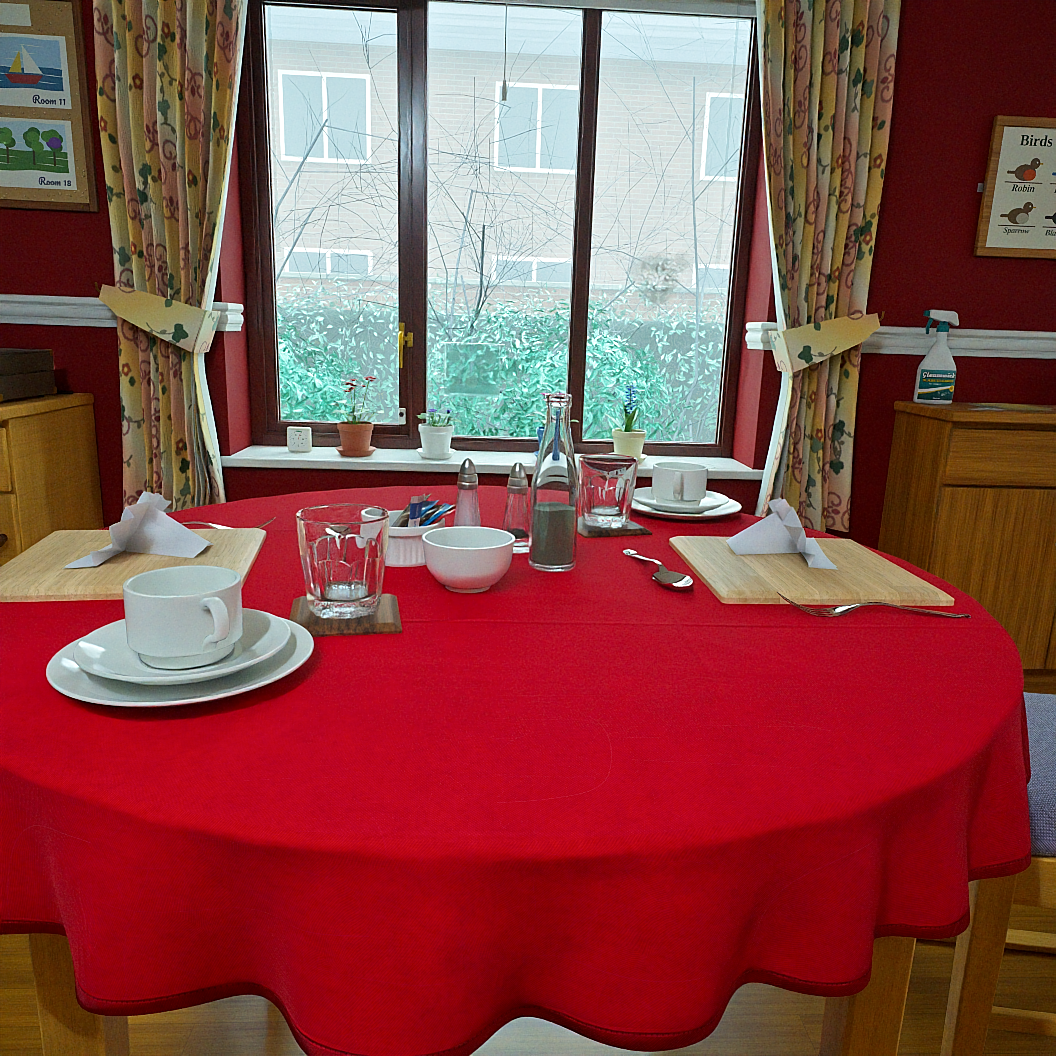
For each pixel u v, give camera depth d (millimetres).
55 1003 655
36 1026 1244
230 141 2210
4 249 2360
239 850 456
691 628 789
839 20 2197
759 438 2596
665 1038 464
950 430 2304
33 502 2145
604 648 731
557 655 712
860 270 2392
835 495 2569
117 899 472
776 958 510
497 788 502
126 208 2274
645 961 458
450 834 455
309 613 769
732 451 2838
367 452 2593
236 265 2551
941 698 652
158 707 572
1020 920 1546
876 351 2544
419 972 441
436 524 963
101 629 665
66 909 498
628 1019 462
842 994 507
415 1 2484
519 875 447
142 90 2190
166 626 606
